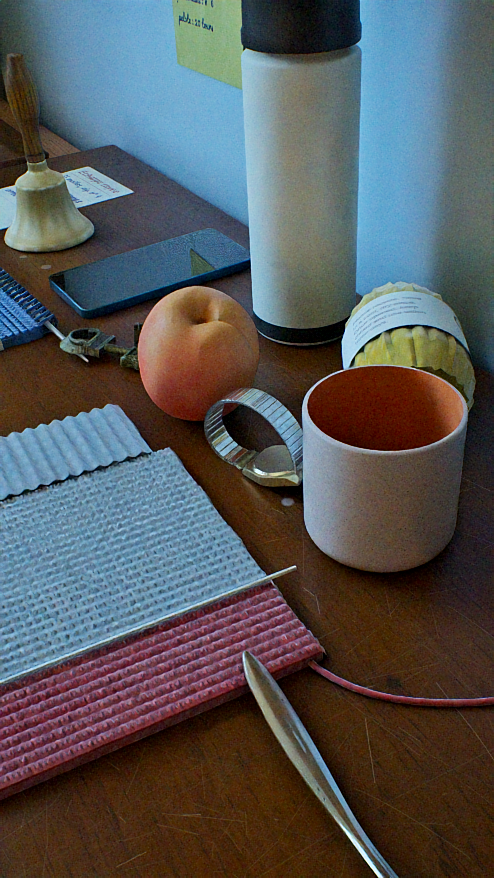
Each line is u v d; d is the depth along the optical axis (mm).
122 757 380
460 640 423
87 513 499
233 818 355
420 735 382
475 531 484
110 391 617
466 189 595
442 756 373
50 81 1225
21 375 640
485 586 451
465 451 542
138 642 422
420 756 374
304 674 411
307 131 563
